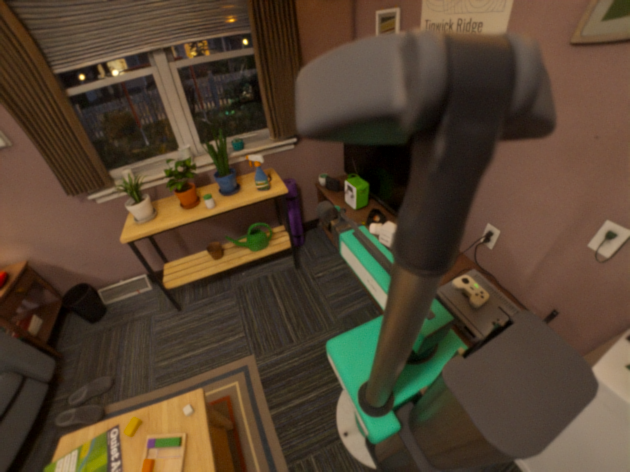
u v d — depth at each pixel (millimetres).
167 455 721
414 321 270
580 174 678
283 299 1774
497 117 127
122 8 1029
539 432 272
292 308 1710
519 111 123
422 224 185
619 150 569
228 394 1289
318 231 2326
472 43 114
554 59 637
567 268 795
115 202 1523
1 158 1110
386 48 159
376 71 161
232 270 2032
